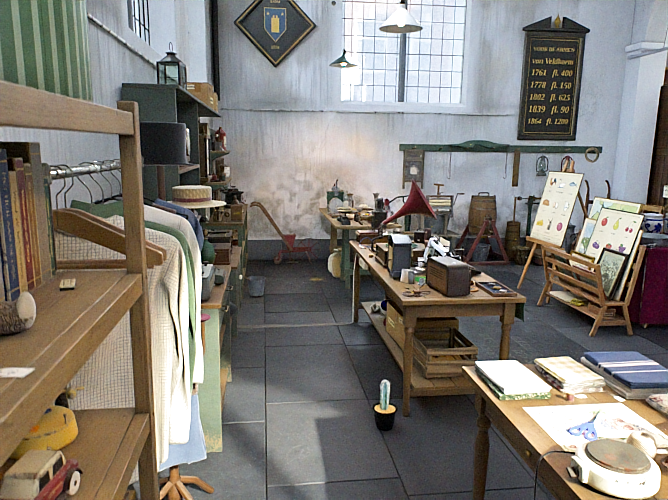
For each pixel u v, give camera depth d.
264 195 7.663
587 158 8.173
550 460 1.543
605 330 4.993
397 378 3.895
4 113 0.500
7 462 0.928
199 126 4.027
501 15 7.614
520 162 8.052
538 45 7.737
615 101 8.062
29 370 0.594
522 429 1.710
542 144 8.043
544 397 1.922
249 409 3.409
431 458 2.901
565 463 1.529
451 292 3.197
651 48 7.623
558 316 5.390
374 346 4.512
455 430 3.191
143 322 1.068
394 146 7.768
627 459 1.414
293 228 7.804
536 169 7.987
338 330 4.901
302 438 3.081
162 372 1.523
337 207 6.427
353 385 3.772
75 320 0.765
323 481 2.690
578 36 7.758
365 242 4.910
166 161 2.066
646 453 1.513
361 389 3.711
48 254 0.981
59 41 0.729
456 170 7.950
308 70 7.422
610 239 5.109
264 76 7.364
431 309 3.236
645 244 5.006
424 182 7.923
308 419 3.295
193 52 6.542
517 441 1.848
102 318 0.793
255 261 7.745
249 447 2.981
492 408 2.048
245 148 7.509
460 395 3.647
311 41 7.356
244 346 4.473
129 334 1.476
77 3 0.767
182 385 1.586
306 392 3.655
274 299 5.849
